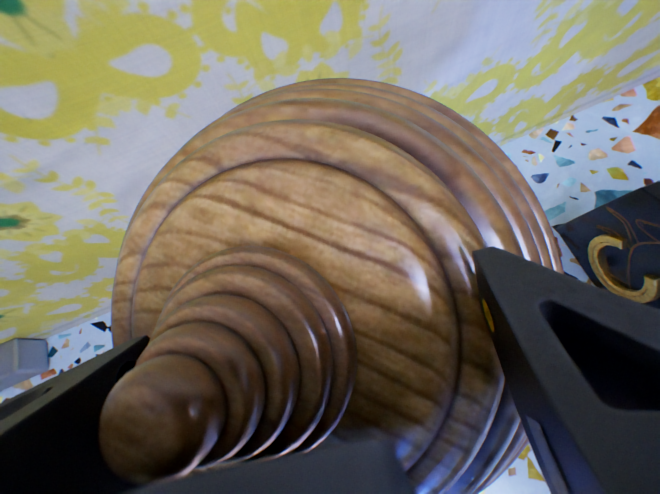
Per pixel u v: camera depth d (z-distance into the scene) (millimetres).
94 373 75
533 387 59
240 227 97
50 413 67
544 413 57
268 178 95
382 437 91
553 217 331
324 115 104
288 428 75
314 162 96
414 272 87
